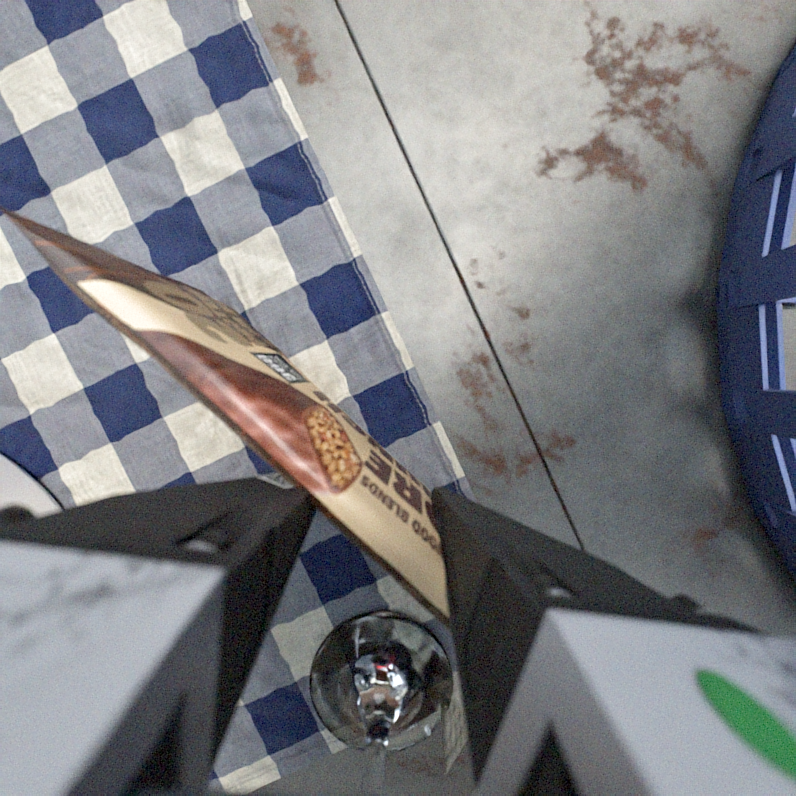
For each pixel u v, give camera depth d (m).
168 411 0.123
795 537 0.110
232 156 0.118
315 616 0.126
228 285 0.120
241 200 0.119
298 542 0.066
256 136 0.118
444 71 0.119
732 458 0.125
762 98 0.119
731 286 0.116
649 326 0.123
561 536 0.127
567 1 0.117
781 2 0.117
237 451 0.123
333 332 0.121
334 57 0.118
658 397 0.124
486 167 0.120
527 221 0.121
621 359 0.123
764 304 0.110
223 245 0.120
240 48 0.117
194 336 0.069
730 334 0.116
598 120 0.119
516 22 0.118
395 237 0.121
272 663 0.127
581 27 0.118
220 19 0.116
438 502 0.086
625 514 0.126
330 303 0.121
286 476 0.064
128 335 0.064
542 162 0.120
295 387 0.087
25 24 0.116
